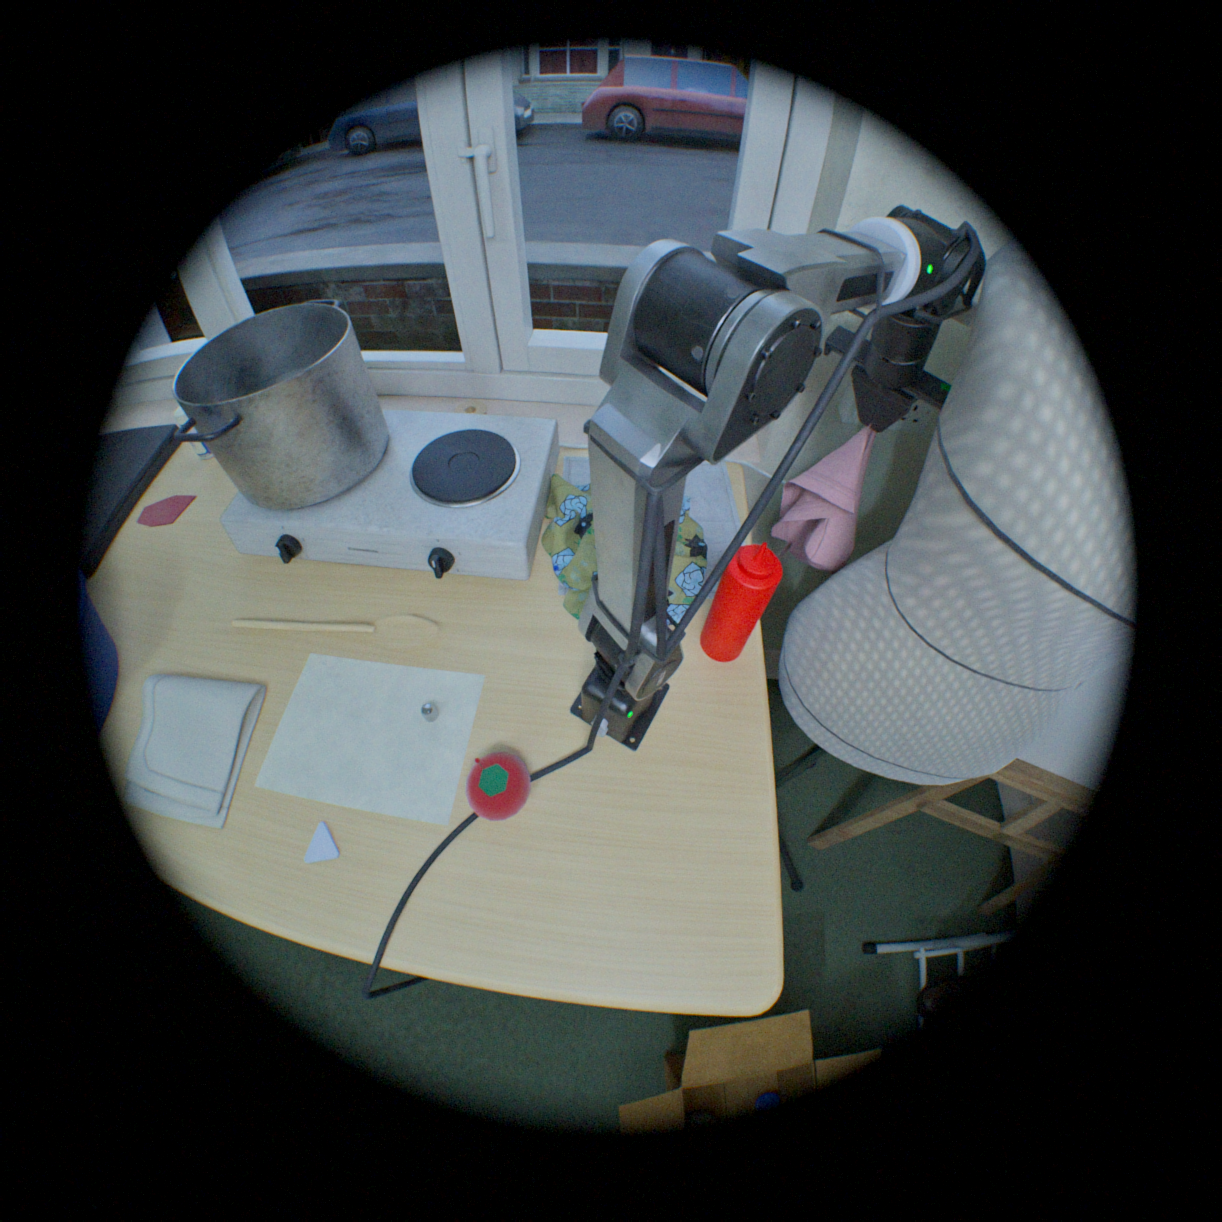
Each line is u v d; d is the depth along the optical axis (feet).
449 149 1.989
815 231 2.034
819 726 1.901
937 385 1.368
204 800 1.477
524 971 1.283
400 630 1.921
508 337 2.837
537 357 2.931
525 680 1.826
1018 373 0.810
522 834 1.511
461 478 2.072
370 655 1.873
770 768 1.651
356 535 1.961
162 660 1.819
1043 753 2.271
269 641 1.895
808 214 2.083
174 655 1.836
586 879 1.437
